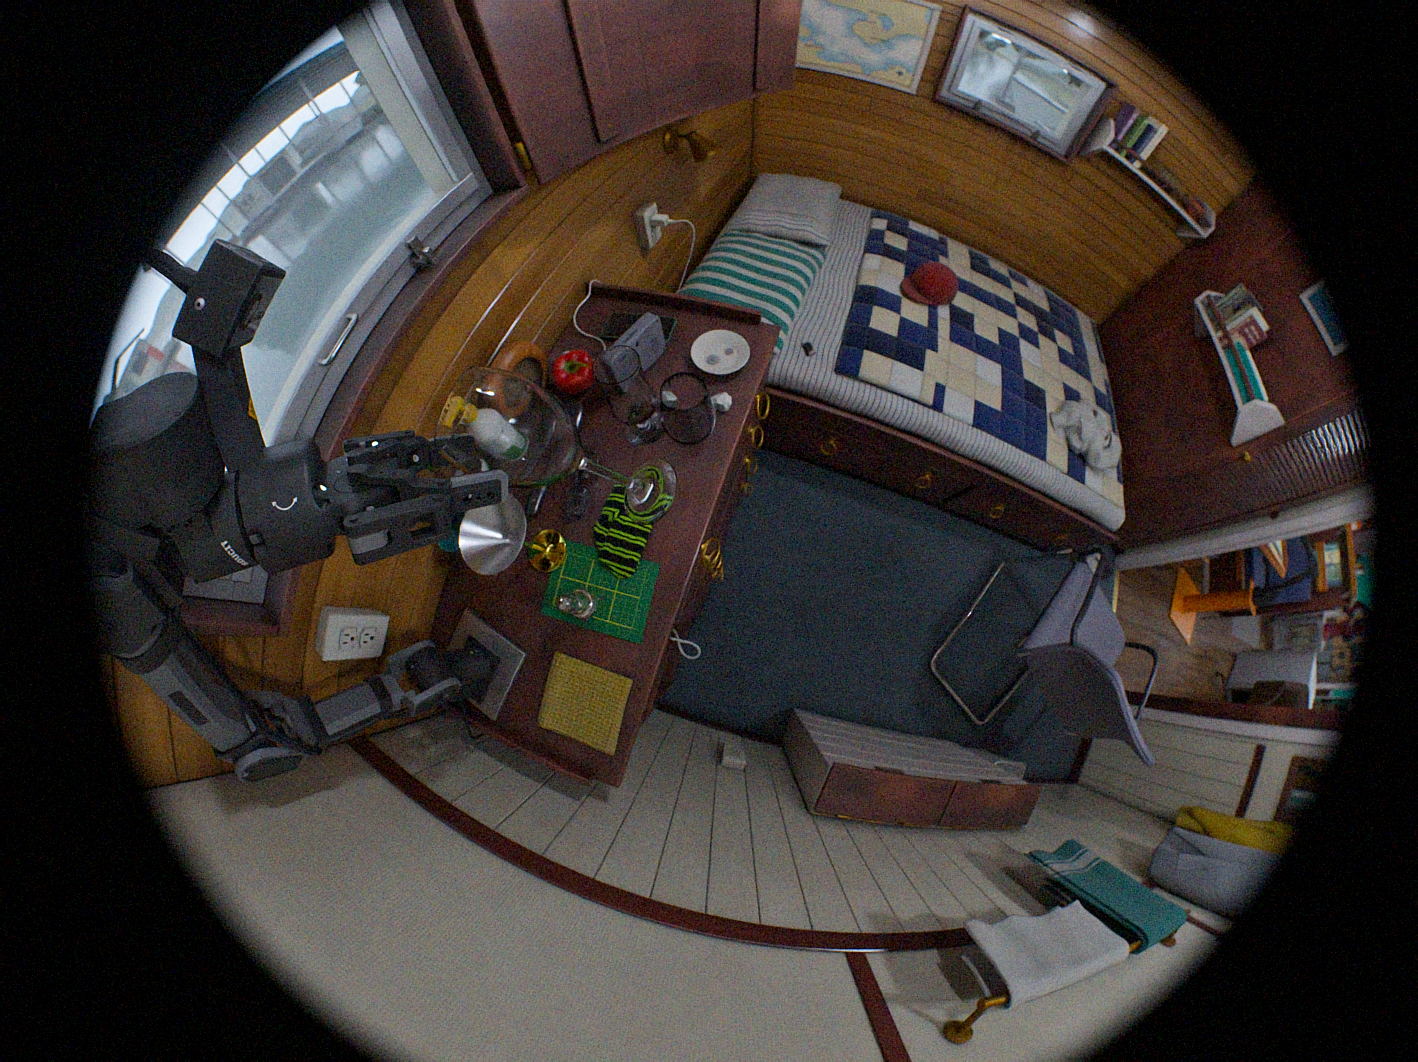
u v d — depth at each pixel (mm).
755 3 209
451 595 571
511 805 455
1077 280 1049
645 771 771
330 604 328
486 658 528
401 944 123
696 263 1203
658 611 570
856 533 1460
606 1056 98
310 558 128
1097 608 901
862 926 357
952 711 1306
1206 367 563
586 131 315
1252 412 350
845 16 414
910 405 1002
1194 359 616
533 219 445
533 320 582
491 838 353
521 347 522
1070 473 951
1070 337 1075
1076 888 291
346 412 260
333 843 179
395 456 193
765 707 1326
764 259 983
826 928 352
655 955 256
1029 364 1028
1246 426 394
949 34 354
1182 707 763
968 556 1440
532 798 501
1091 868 333
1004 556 1439
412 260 283
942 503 1389
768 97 844
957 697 1295
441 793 391
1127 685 1281
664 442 626
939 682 1334
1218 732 506
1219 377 510
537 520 598
